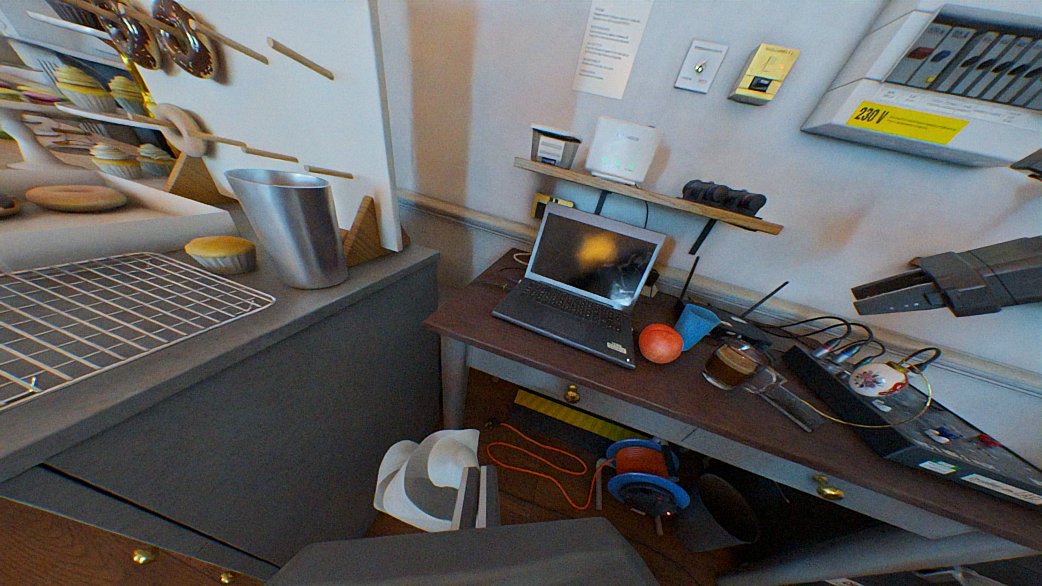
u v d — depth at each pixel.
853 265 0.694
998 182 0.546
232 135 0.444
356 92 0.349
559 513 0.847
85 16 0.486
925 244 0.631
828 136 0.579
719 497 0.868
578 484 0.944
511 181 0.828
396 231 0.461
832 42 0.510
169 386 0.216
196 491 0.269
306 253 0.324
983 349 0.714
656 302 0.760
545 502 0.870
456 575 0.057
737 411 0.420
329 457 0.457
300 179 0.341
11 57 0.715
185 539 0.275
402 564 0.059
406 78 0.754
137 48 0.370
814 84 0.545
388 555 0.061
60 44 0.922
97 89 0.524
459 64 0.700
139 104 0.588
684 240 0.778
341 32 0.316
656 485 0.775
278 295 0.331
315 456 0.422
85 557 0.574
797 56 0.506
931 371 0.781
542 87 0.676
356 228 0.425
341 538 0.590
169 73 0.414
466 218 0.919
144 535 0.240
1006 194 0.552
